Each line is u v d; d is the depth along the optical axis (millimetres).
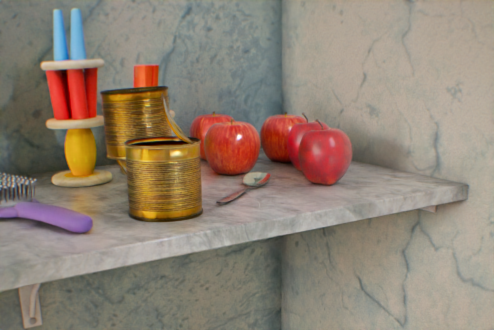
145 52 968
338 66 992
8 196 687
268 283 1219
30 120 898
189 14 991
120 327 1065
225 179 861
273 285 1227
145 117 710
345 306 1086
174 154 629
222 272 1153
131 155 637
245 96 1087
